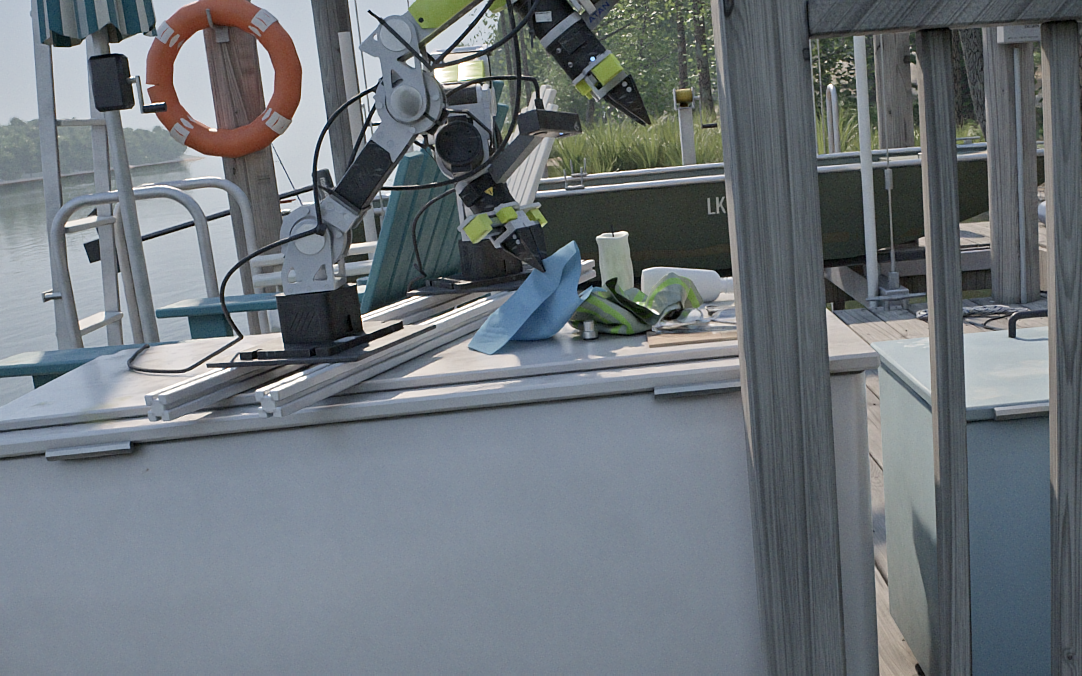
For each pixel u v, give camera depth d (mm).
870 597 1590
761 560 1426
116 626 1522
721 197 5581
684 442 1512
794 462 1394
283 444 1478
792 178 1312
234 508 1494
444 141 1564
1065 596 1491
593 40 1494
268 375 1563
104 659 1533
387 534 1516
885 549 2559
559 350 1593
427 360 1607
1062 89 1334
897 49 6942
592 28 1500
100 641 1526
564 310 1621
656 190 5532
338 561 1521
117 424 1469
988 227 8025
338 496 1499
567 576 1546
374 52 1458
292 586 1525
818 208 1325
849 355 1490
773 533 1414
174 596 1518
